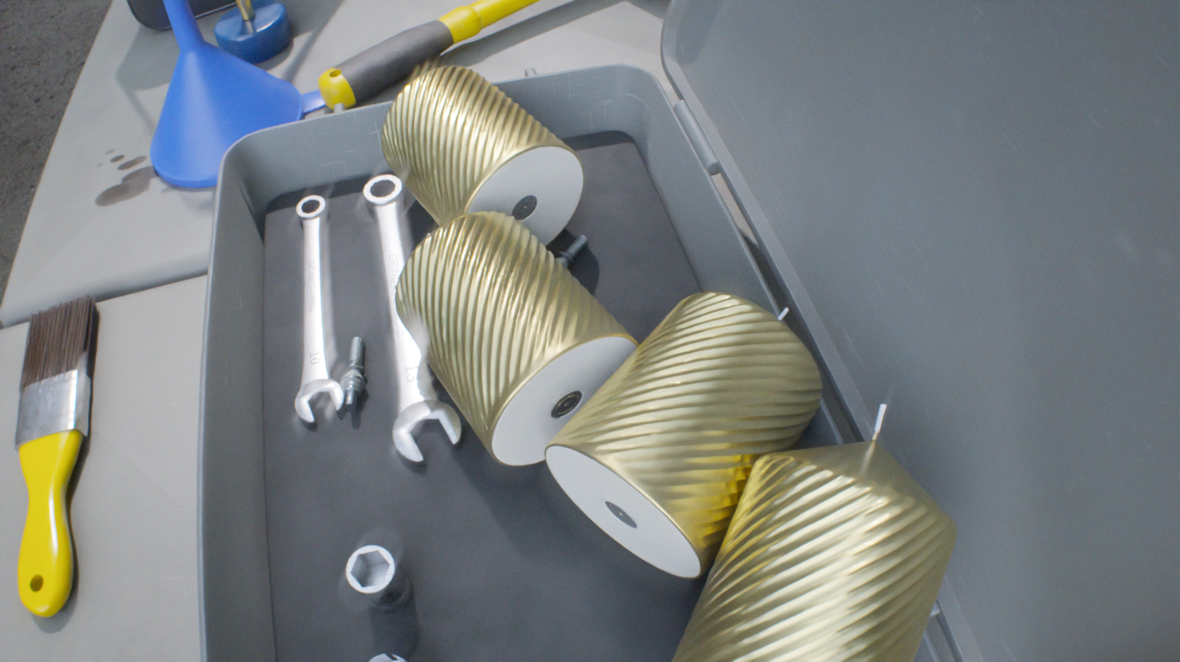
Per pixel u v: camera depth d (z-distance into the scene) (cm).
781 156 31.9
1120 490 17.5
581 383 27.5
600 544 28.6
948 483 23.8
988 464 22.1
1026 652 20.4
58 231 42.8
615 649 26.2
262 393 32.5
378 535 28.7
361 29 54.8
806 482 20.2
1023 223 20.3
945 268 23.5
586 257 36.9
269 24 51.1
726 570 21.2
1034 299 20.1
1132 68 16.1
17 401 35.3
